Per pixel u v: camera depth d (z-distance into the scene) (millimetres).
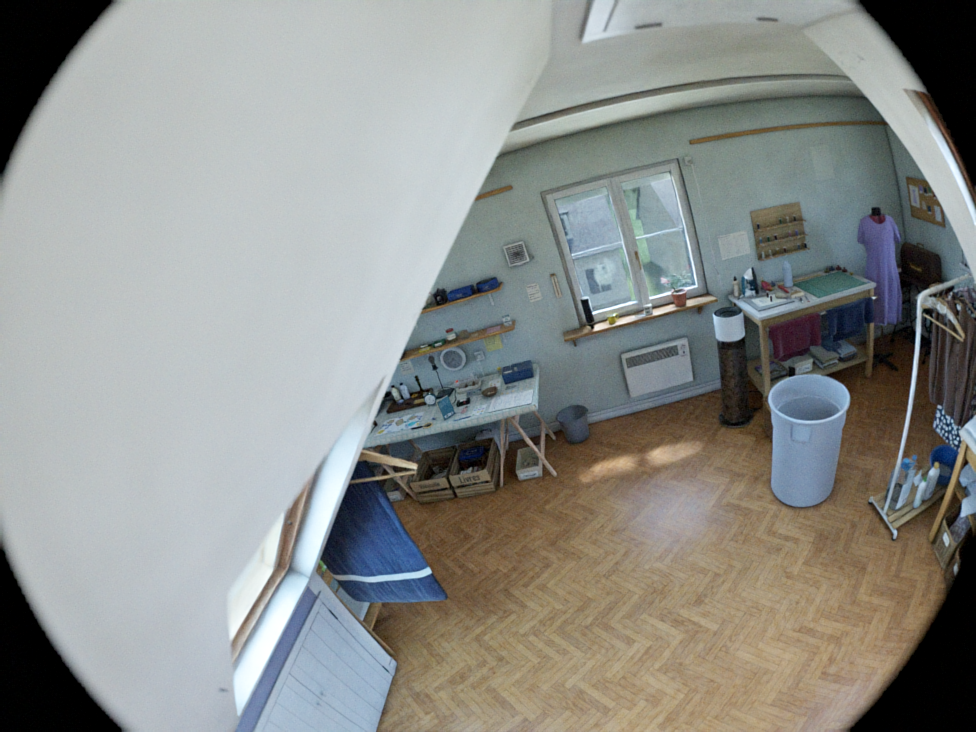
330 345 519
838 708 859
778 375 3133
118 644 184
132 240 130
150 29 74
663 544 2424
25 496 91
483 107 616
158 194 133
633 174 3140
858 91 2004
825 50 733
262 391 361
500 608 2403
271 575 1525
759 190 2987
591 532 2767
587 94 1574
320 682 1540
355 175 329
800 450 2019
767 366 2948
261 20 124
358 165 323
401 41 252
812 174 2817
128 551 198
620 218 3299
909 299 2841
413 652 2229
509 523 3140
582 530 2816
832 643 1250
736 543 2172
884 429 2256
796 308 2719
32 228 71
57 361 107
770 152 2833
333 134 254
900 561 1345
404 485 3746
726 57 1161
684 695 1454
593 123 2686
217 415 286
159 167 125
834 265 3090
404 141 390
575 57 983
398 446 4436
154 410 197
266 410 392
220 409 287
